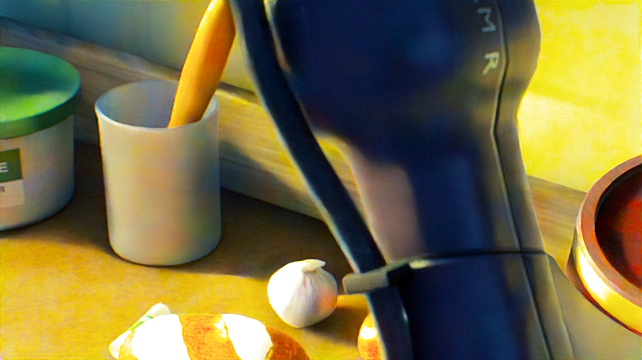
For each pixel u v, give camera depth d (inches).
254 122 38.70
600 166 35.93
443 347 9.66
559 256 36.29
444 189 9.44
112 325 33.44
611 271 23.33
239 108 38.69
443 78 9.05
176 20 39.86
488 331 9.58
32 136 35.83
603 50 34.22
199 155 35.10
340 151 9.72
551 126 35.99
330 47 8.97
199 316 31.22
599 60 34.41
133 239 35.74
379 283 9.41
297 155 9.21
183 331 30.43
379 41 8.85
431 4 8.93
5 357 31.77
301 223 39.19
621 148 35.38
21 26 41.47
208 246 36.90
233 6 9.06
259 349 30.22
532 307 9.95
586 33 34.20
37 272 35.20
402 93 8.99
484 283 9.57
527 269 9.99
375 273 9.42
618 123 35.05
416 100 9.05
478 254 9.55
